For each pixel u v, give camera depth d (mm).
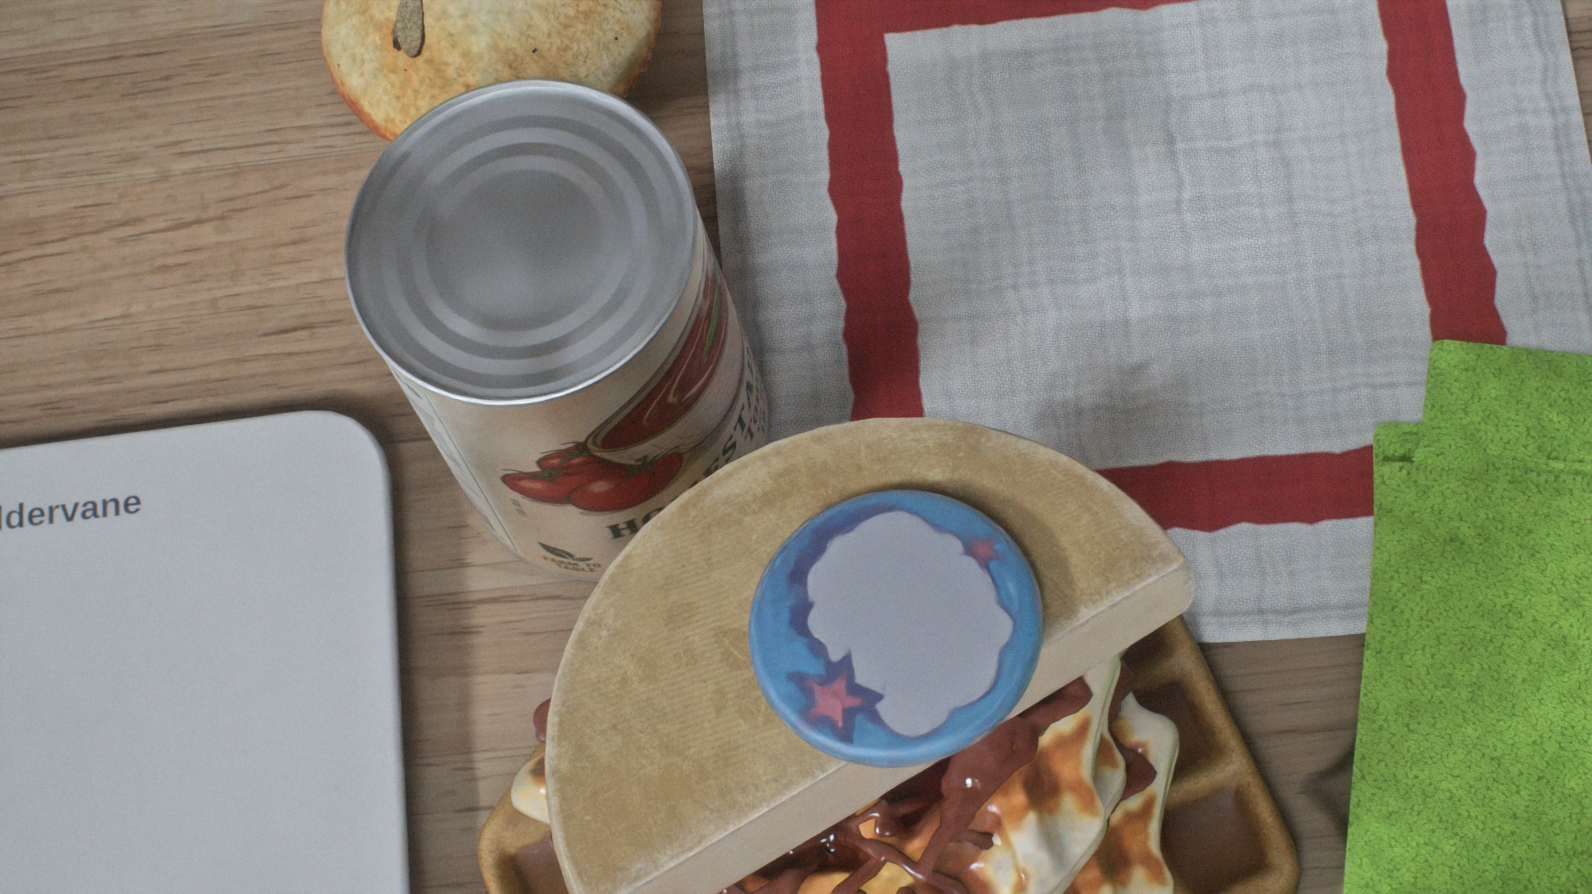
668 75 954
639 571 728
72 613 895
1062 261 919
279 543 896
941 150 935
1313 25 937
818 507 729
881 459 732
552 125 824
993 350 912
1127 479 895
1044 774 740
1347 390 898
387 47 895
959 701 700
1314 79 931
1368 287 908
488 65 888
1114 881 787
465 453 839
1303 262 912
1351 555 881
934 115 939
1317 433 894
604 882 703
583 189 817
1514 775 847
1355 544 882
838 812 728
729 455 877
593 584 902
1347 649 874
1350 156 922
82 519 904
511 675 895
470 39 887
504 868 858
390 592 888
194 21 977
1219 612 879
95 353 942
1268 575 882
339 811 867
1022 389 908
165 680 885
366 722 875
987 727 699
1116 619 723
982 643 704
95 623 893
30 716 885
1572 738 849
